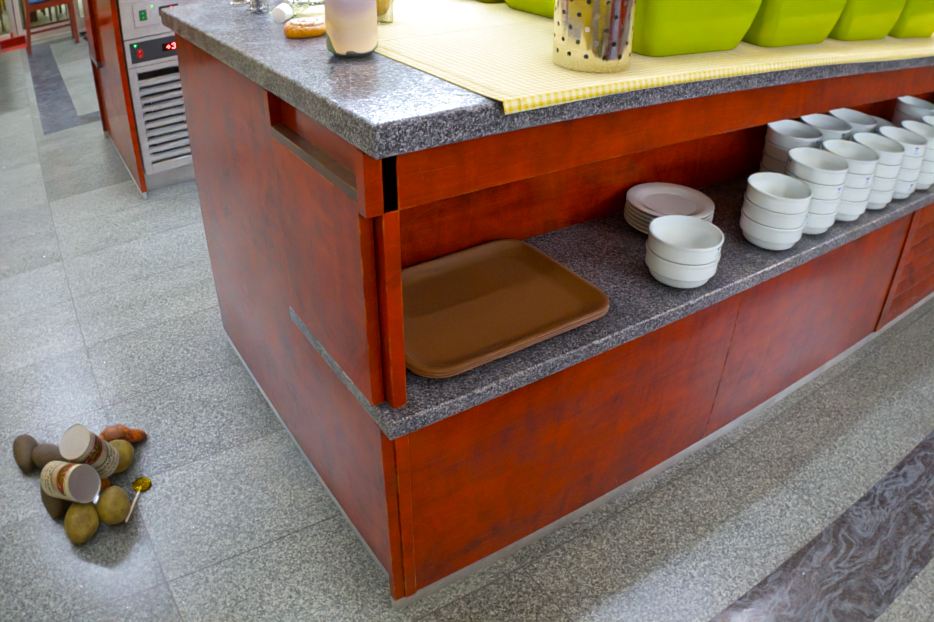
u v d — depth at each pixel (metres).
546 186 1.345
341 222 0.871
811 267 1.469
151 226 2.533
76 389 1.749
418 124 0.744
